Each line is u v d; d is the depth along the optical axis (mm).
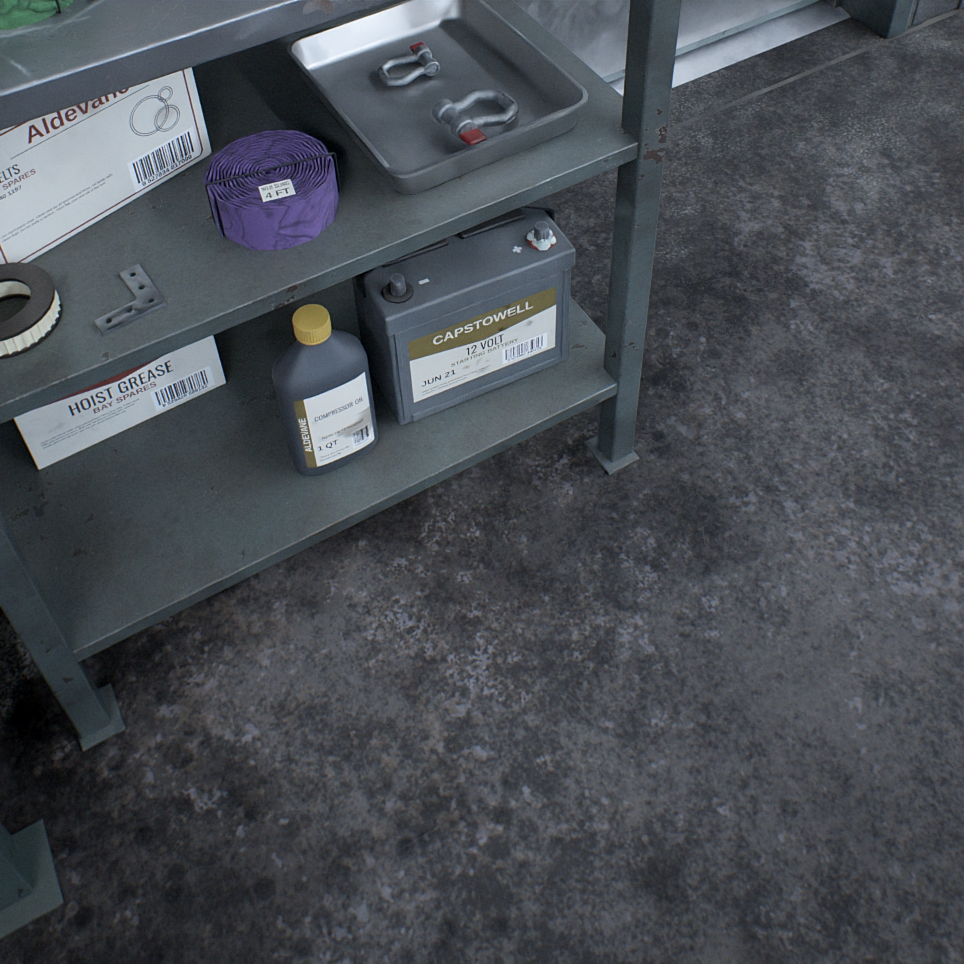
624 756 1234
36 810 1221
